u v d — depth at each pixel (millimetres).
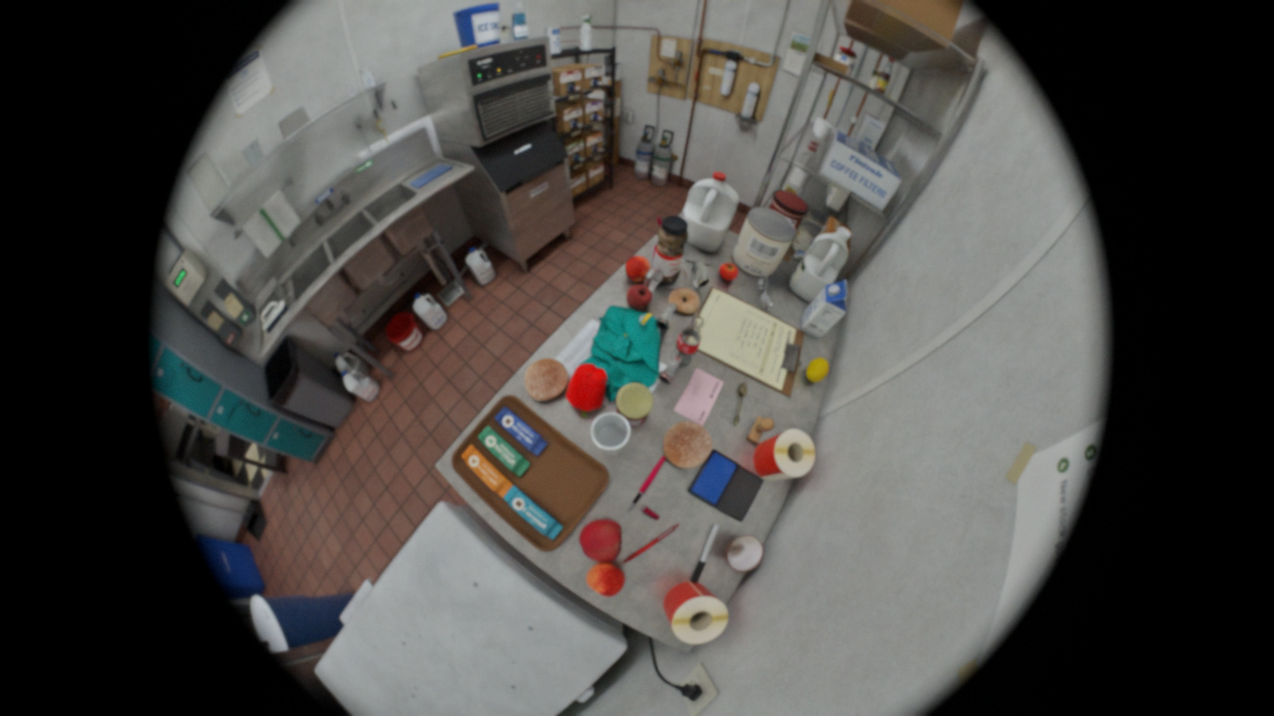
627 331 718
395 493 1159
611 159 2365
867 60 907
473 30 736
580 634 401
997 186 181
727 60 1508
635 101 2246
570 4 1203
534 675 325
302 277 902
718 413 637
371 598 342
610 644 391
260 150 353
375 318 1611
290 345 940
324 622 380
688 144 2351
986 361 186
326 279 821
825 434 555
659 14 1398
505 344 1704
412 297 1845
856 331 667
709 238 861
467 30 726
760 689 166
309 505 950
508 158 1339
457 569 448
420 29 692
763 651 232
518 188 1454
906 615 109
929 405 274
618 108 2342
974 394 191
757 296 827
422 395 1485
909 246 509
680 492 544
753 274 853
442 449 1338
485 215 1652
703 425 621
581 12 1323
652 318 697
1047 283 90
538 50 970
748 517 514
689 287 827
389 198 1198
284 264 807
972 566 79
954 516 139
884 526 234
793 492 529
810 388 677
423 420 1408
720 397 658
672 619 334
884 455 324
